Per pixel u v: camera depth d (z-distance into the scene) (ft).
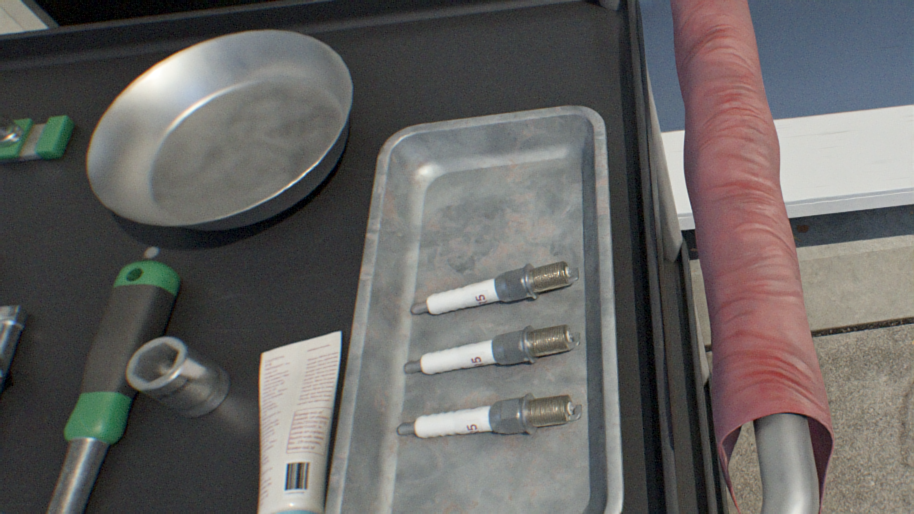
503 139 1.628
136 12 3.954
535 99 1.758
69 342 1.481
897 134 4.261
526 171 1.634
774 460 1.017
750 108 1.321
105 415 1.338
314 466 1.277
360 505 1.242
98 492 1.326
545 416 1.298
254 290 1.525
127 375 1.301
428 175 1.634
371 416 1.320
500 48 1.849
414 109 1.758
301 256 1.562
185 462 1.348
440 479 1.300
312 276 1.536
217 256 1.570
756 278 1.137
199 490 1.321
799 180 4.125
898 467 4.062
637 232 1.558
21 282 1.557
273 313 1.496
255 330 1.478
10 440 1.382
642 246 1.537
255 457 1.347
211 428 1.378
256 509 1.300
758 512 3.972
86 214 1.640
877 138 4.252
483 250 1.535
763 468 1.027
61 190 1.677
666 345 1.367
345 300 1.504
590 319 1.442
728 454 1.426
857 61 4.559
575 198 1.592
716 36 1.399
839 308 4.562
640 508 1.274
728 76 1.348
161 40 1.889
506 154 1.647
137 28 1.855
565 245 1.533
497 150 1.644
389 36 1.886
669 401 1.295
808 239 4.821
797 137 4.279
